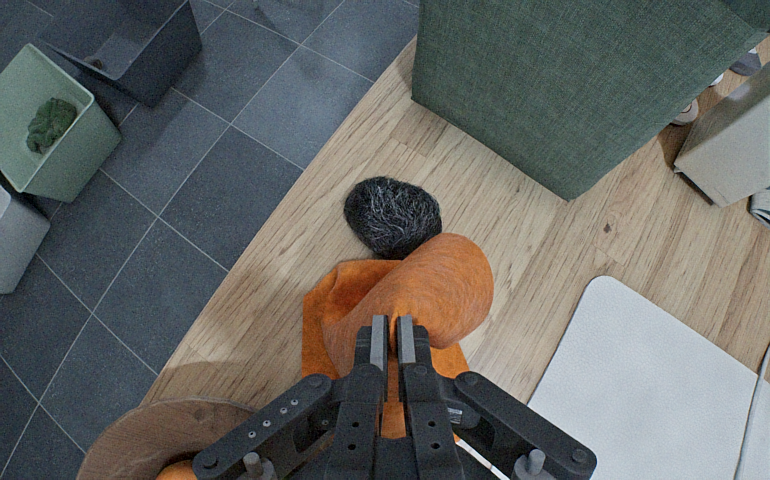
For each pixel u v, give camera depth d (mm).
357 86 1391
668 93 194
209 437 300
